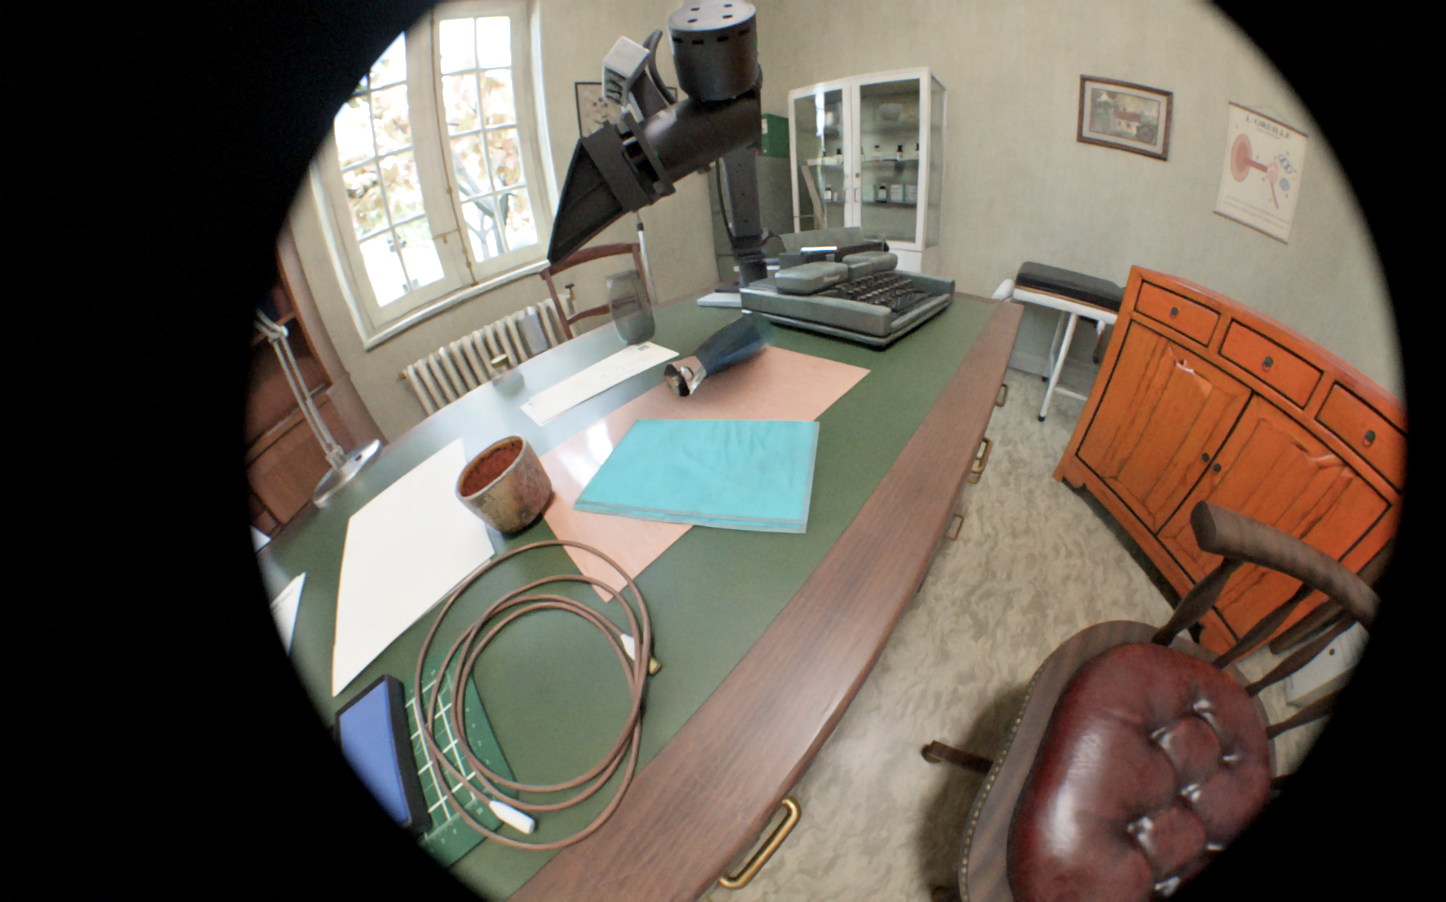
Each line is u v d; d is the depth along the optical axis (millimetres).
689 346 509
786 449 293
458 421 367
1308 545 178
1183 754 178
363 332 694
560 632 156
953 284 608
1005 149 1436
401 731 65
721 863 73
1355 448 207
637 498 247
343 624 98
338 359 566
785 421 326
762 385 391
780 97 1865
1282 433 396
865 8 1207
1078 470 1142
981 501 1217
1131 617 754
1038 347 1982
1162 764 181
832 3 1249
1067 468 1201
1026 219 1608
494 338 1161
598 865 60
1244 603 466
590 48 922
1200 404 630
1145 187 1109
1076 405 1747
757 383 395
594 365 478
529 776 85
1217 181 825
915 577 196
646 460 284
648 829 81
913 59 1335
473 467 206
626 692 134
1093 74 906
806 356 452
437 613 143
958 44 1159
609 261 1677
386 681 79
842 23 1331
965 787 496
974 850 197
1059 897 106
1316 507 301
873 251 668
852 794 512
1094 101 997
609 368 459
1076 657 374
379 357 763
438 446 314
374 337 733
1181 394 689
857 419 332
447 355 980
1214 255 1036
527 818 64
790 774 110
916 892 310
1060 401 1784
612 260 1690
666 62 1294
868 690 719
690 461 282
